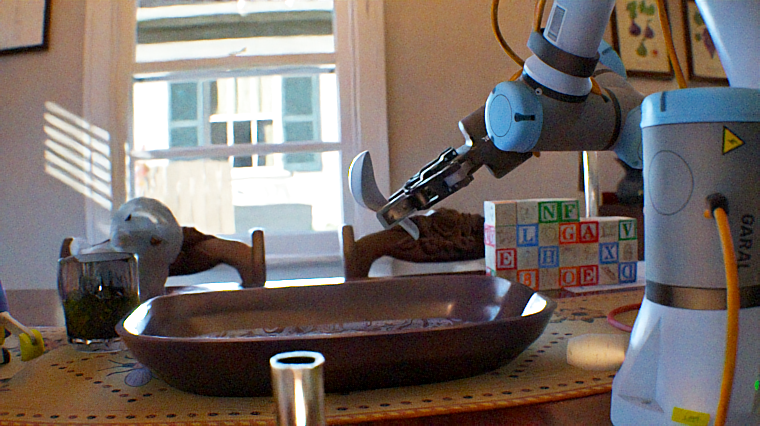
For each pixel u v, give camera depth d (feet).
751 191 1.068
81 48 6.543
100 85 6.555
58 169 6.564
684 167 1.117
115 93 6.671
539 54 1.747
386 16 7.110
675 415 1.081
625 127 1.907
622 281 2.906
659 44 7.645
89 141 6.540
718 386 1.054
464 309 2.191
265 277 3.552
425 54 7.202
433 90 7.235
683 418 1.070
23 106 6.451
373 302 2.225
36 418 1.281
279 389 0.850
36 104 6.479
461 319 2.164
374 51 7.050
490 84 7.341
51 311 2.584
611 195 7.465
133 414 1.366
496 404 1.426
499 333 1.573
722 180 1.076
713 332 1.084
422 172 2.239
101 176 6.605
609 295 2.617
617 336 1.305
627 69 7.571
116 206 6.708
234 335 2.062
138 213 2.468
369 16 7.023
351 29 7.058
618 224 2.894
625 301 2.484
